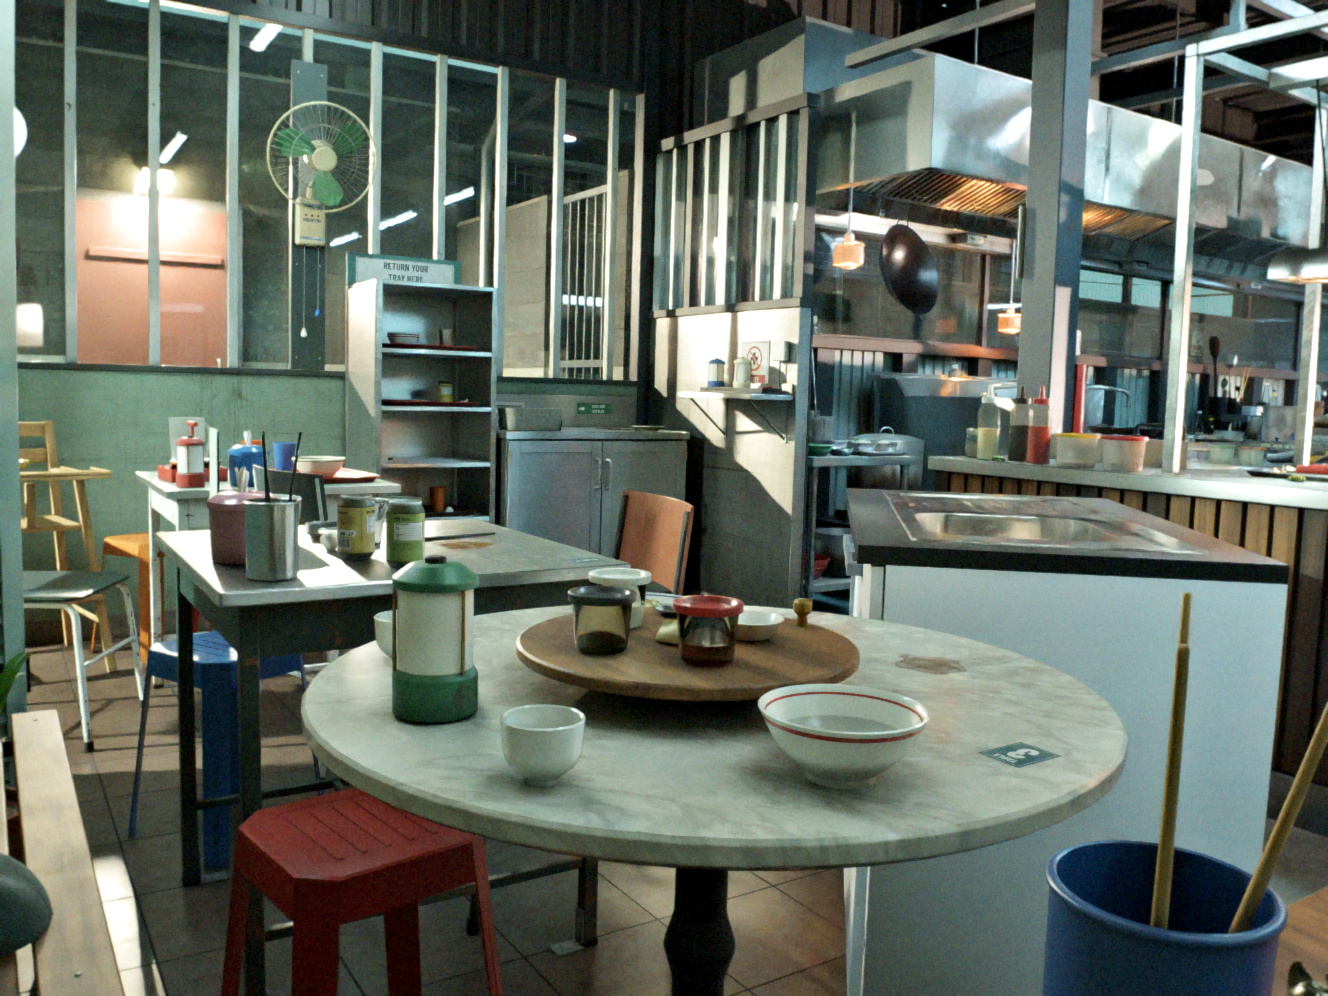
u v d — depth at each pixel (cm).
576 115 907.9
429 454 496.9
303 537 216.7
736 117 490.6
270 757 301.0
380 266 474.1
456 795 81.6
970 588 153.6
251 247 677.1
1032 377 364.4
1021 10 383.0
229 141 441.0
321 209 455.7
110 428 424.2
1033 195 361.5
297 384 462.9
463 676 99.8
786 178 465.3
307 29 453.5
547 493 476.6
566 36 523.3
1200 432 783.7
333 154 425.8
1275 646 147.6
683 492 515.8
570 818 77.9
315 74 454.2
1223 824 150.7
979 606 153.6
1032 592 152.2
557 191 525.0
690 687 97.3
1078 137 355.6
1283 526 230.5
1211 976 37.3
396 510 181.2
